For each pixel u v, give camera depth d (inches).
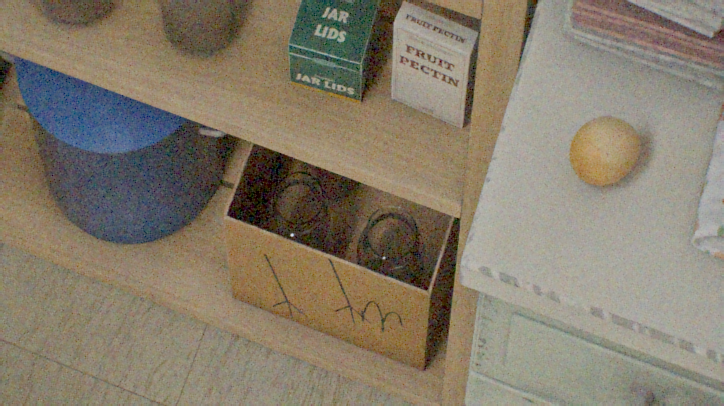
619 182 44.76
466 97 59.24
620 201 44.48
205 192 76.14
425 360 72.61
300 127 60.52
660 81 46.37
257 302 74.23
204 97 61.09
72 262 75.67
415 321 69.81
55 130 69.93
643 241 43.90
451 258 72.75
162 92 61.17
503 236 43.91
